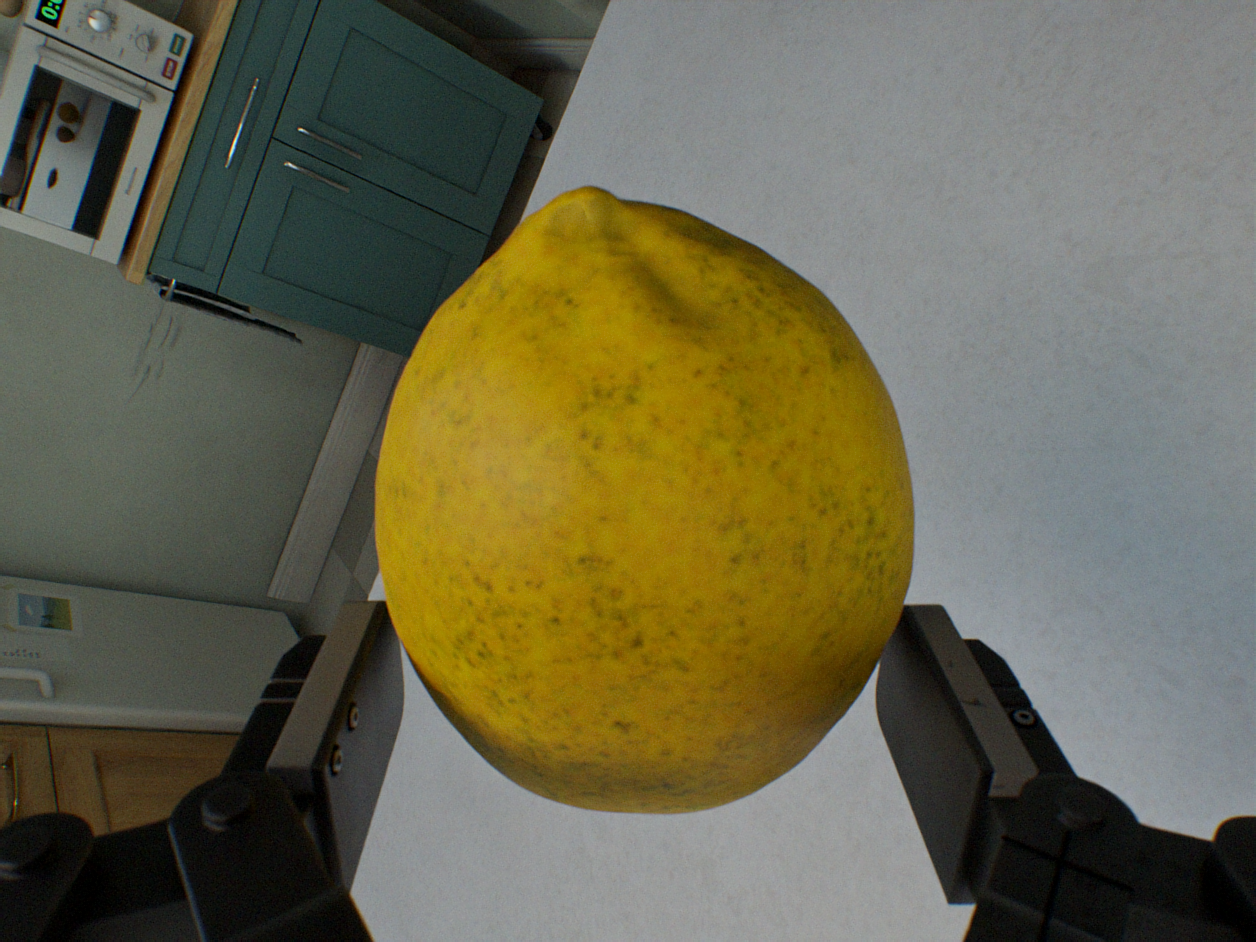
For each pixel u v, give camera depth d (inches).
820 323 4.25
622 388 3.85
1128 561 14.36
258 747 4.44
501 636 4.12
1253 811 12.46
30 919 3.33
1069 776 4.05
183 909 3.67
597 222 4.21
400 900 27.41
